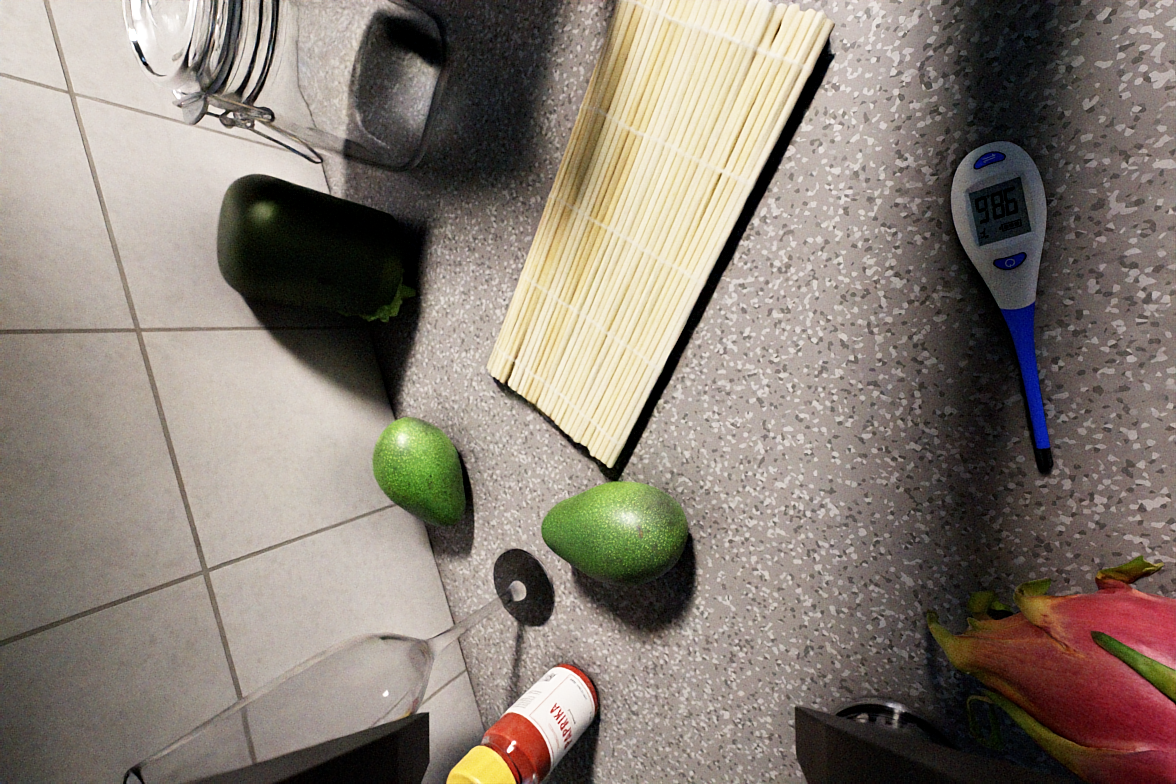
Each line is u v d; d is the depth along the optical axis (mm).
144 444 291
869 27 217
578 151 288
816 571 261
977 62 200
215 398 325
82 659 252
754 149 238
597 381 303
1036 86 192
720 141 247
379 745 82
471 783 272
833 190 233
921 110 211
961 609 229
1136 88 179
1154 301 184
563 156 298
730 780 305
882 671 250
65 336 276
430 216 372
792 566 267
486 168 338
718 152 248
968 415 218
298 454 357
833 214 234
